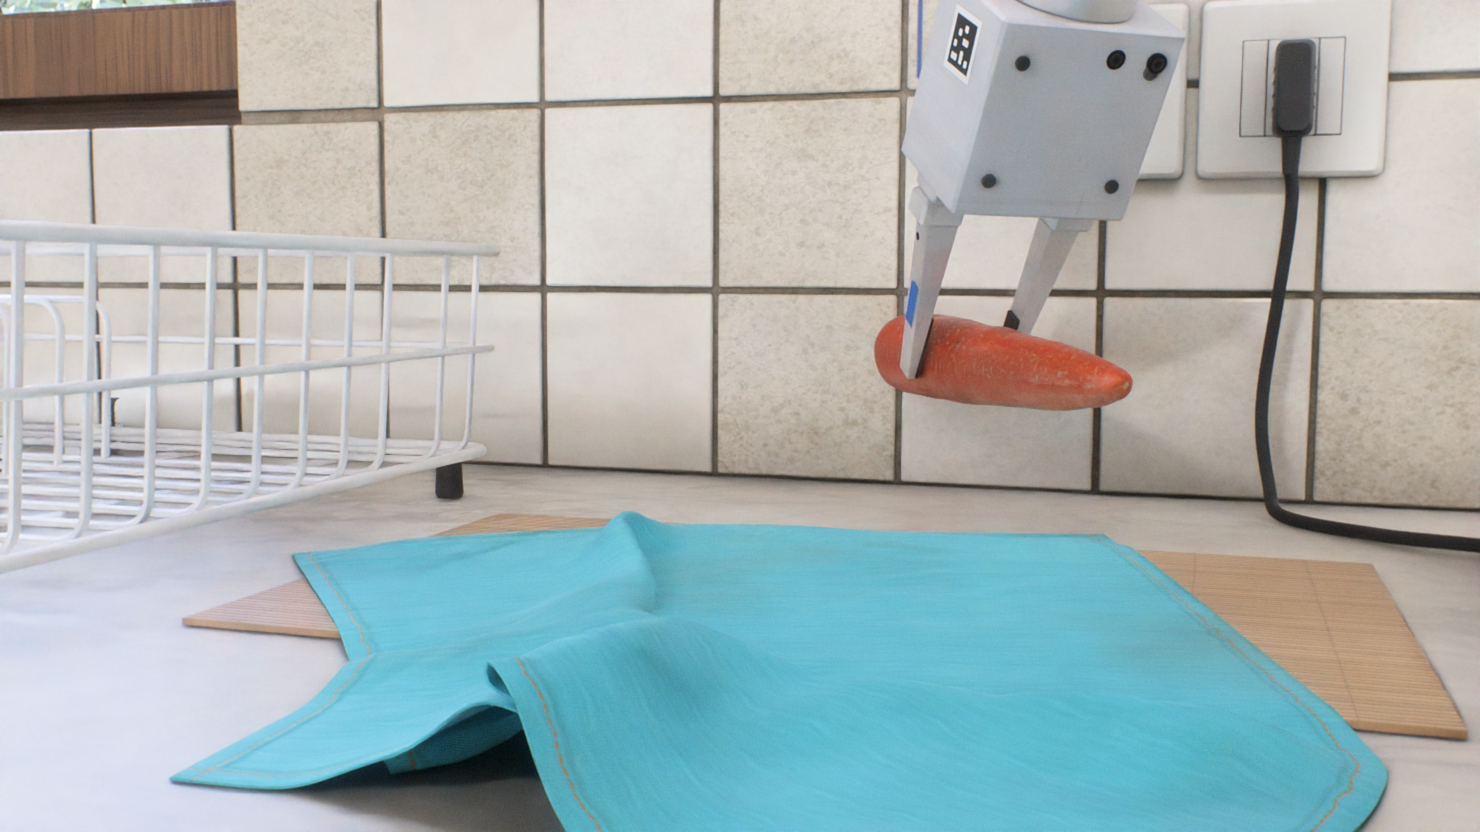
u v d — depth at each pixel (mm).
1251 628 455
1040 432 757
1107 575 528
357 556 557
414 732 331
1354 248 704
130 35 1094
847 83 769
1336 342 710
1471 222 688
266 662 419
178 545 599
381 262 863
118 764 332
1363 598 498
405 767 323
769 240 790
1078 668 402
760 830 291
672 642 357
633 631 346
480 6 828
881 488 770
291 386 887
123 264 915
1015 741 334
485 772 328
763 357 797
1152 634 441
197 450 737
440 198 846
